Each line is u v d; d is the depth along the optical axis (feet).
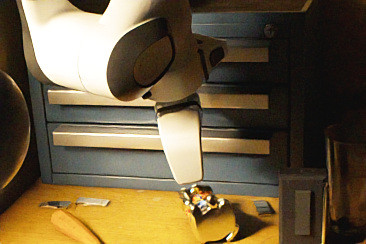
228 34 4.199
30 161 5.213
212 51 3.648
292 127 4.295
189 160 3.606
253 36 4.159
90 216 4.525
